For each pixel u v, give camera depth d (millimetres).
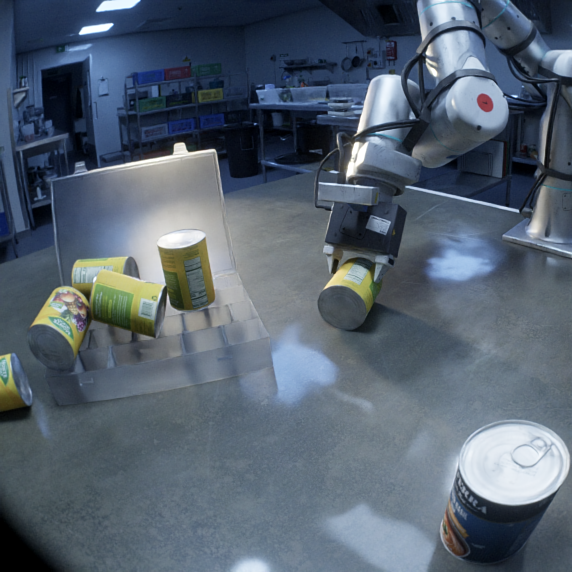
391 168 649
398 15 5663
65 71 8518
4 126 2841
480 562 253
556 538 261
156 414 444
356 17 6154
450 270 813
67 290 486
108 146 7393
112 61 6978
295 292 751
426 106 665
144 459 370
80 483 311
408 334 618
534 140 5050
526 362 529
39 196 3587
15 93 3513
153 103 5149
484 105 591
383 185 679
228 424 442
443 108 620
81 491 301
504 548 241
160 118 8099
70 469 326
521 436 281
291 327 645
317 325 650
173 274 570
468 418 443
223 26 8556
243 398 488
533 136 5045
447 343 590
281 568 262
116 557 235
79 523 259
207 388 502
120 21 5641
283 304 712
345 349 589
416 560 269
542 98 919
